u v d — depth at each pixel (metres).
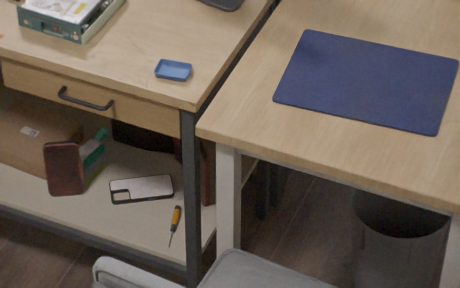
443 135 2.303
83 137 3.024
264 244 3.094
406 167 2.238
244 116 2.340
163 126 2.453
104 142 3.022
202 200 2.850
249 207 3.190
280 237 3.112
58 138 2.958
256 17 2.560
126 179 2.908
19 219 2.870
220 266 2.433
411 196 2.205
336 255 3.068
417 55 2.474
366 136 2.300
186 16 2.558
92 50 2.471
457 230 2.255
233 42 2.493
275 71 2.441
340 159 2.253
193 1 2.597
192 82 2.398
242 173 2.943
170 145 2.974
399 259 2.803
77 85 2.480
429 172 2.229
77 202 2.867
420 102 2.366
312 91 2.389
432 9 2.598
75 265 3.038
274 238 3.109
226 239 2.547
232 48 2.479
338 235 3.119
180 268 2.741
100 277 1.869
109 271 1.848
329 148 2.275
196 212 2.587
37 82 2.524
